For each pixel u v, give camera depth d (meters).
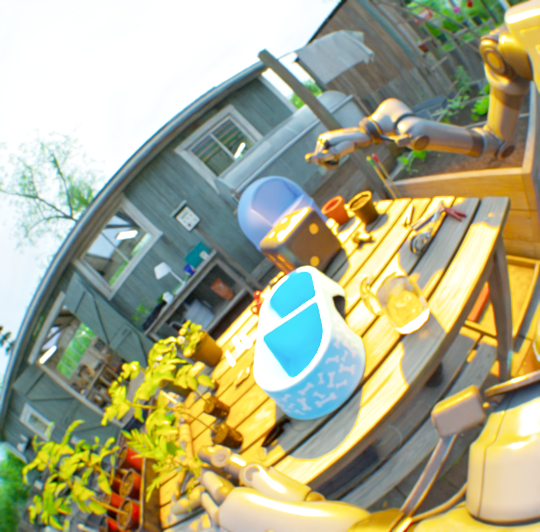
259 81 2.876
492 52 0.189
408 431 0.583
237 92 2.819
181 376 0.400
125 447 0.499
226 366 0.625
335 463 0.240
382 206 0.638
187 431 0.473
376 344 0.344
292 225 0.574
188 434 0.463
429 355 0.262
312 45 1.100
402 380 0.266
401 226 0.507
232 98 2.817
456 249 0.343
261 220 1.299
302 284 0.553
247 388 0.489
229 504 0.101
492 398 0.581
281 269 0.684
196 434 0.471
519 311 0.674
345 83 3.032
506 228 0.763
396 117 0.387
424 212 0.483
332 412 0.308
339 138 0.441
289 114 3.104
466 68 1.395
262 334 0.449
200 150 2.987
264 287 3.095
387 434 0.627
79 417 2.379
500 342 0.471
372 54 1.186
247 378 0.518
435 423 0.082
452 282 0.307
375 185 1.381
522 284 0.723
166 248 2.903
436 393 0.610
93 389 3.333
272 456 0.304
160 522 0.269
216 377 0.617
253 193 1.316
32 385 1.963
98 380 4.175
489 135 0.382
